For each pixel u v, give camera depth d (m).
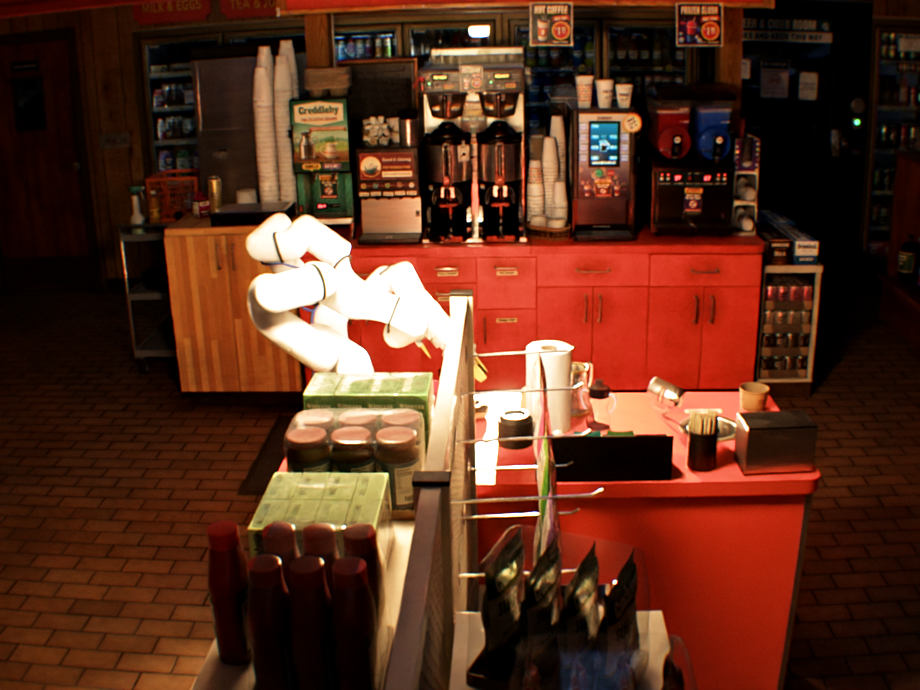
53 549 3.805
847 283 7.237
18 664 3.068
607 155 4.751
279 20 6.871
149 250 7.519
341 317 2.804
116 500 4.217
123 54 7.021
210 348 5.092
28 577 3.597
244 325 5.039
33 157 7.392
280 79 4.907
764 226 5.170
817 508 3.954
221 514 4.088
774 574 2.465
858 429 4.689
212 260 4.933
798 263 4.888
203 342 5.083
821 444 4.546
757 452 2.364
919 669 2.894
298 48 5.223
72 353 6.178
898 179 6.068
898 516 3.843
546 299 4.900
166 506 4.161
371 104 5.360
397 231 5.035
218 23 6.898
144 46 6.981
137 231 5.461
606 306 4.893
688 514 2.420
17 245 7.643
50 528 3.972
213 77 5.213
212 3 6.867
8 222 7.582
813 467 2.410
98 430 4.967
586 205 4.934
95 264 7.570
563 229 4.851
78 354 6.155
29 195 7.498
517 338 4.976
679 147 4.664
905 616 3.177
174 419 5.090
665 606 2.513
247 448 4.724
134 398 5.391
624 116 4.686
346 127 4.789
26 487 4.341
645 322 4.908
